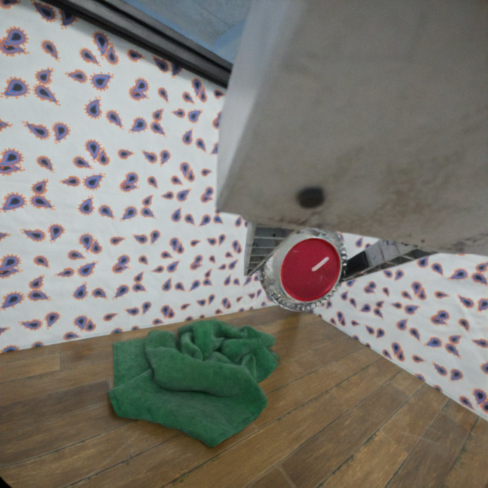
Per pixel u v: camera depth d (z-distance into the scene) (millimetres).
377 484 353
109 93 448
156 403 390
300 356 618
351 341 737
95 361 476
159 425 378
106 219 498
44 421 350
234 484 320
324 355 641
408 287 649
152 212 549
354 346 713
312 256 139
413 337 634
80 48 409
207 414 391
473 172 52
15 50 366
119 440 346
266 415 432
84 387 416
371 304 723
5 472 276
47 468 296
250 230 99
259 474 338
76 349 496
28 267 443
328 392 514
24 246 433
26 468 290
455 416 514
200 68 494
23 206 418
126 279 553
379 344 700
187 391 444
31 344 477
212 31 1462
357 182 54
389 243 127
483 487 363
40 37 378
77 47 407
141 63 465
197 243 636
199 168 587
